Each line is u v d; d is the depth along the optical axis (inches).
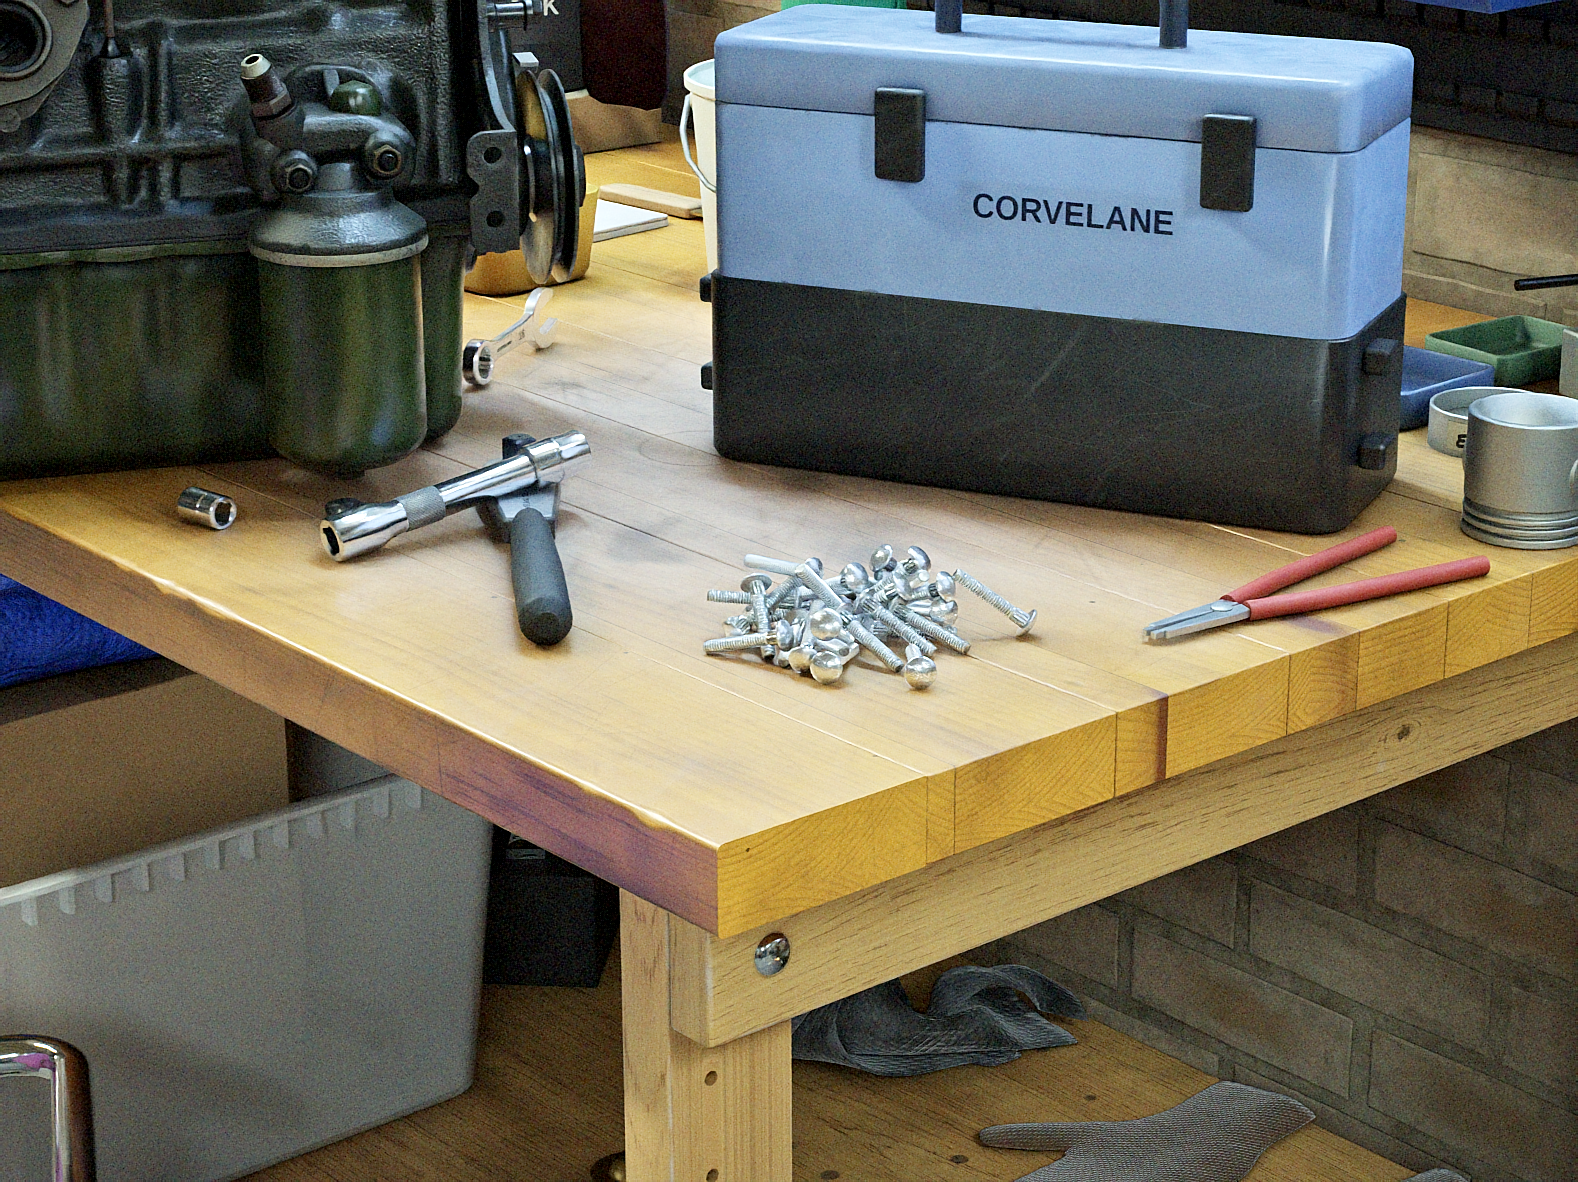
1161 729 56.69
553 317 80.98
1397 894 87.59
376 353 64.83
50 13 64.73
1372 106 62.77
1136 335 64.78
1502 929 85.07
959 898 58.84
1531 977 84.78
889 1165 83.10
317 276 64.11
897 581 58.85
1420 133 81.61
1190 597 61.30
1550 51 77.65
